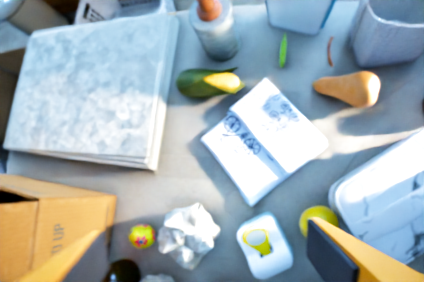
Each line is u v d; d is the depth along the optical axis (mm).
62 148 599
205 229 452
